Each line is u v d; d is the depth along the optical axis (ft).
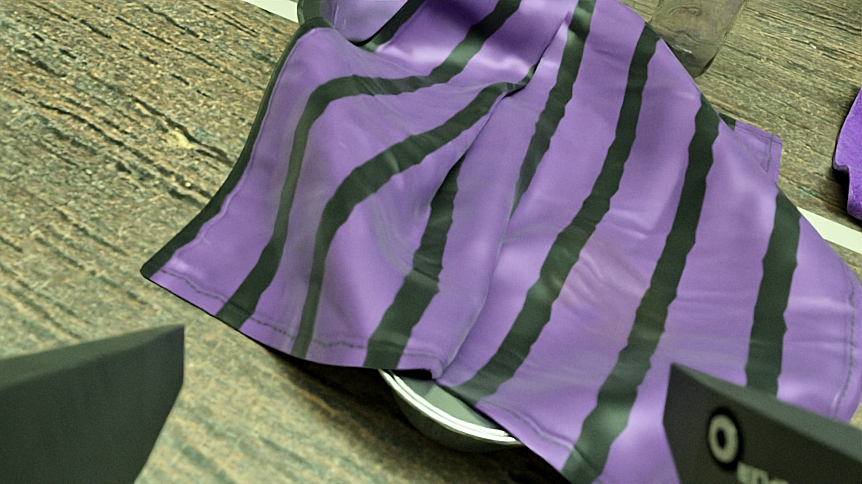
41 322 0.664
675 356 0.661
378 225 0.677
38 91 0.867
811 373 0.647
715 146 0.871
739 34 1.362
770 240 0.778
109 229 0.751
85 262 0.718
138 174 0.811
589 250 0.793
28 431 0.235
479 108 0.908
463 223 0.767
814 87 1.282
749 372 0.637
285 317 0.685
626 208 0.885
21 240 0.719
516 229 0.832
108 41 0.958
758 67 1.289
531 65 1.054
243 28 1.042
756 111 1.184
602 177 0.931
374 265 0.627
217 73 0.960
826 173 1.103
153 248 0.746
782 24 1.431
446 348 0.579
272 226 0.761
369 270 0.621
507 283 0.755
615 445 0.561
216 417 0.637
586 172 0.942
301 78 0.795
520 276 0.758
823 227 1.009
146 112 0.881
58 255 0.717
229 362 0.676
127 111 0.876
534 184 0.907
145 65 0.941
